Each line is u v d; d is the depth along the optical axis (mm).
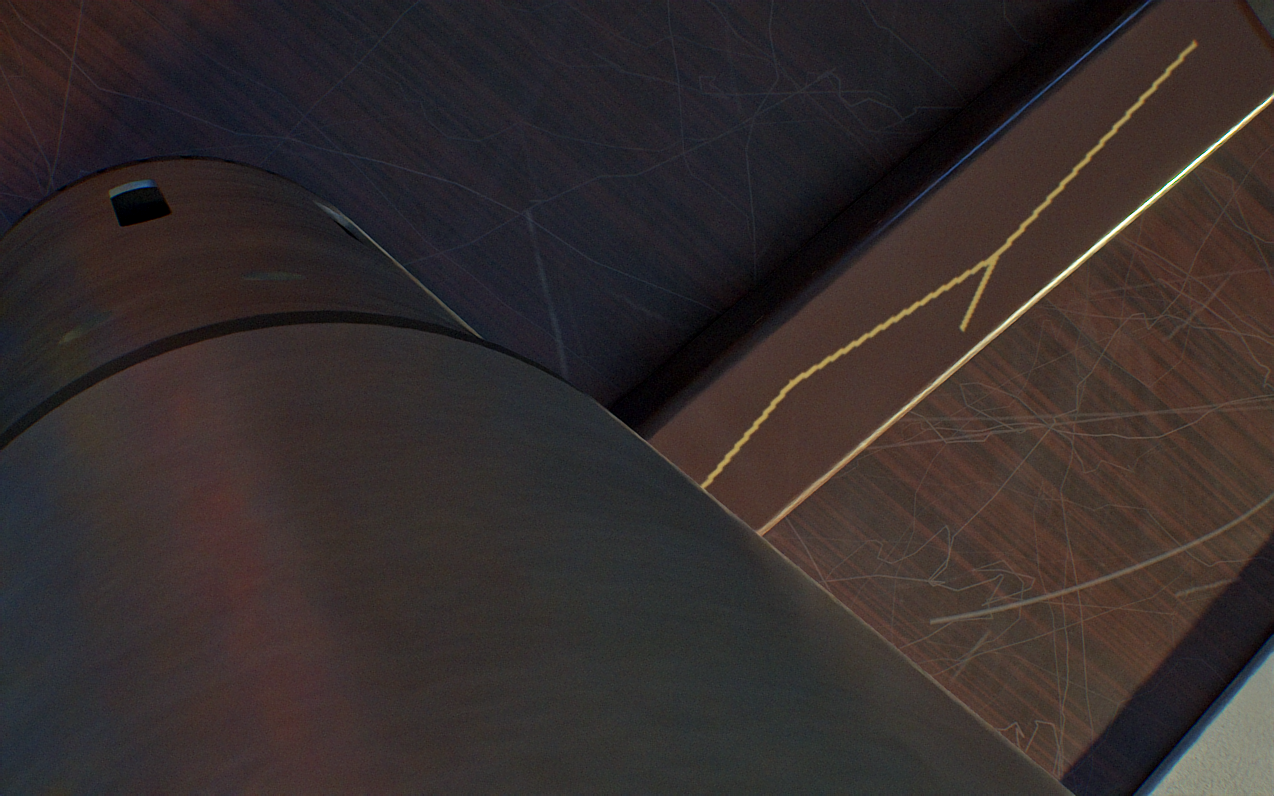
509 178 415
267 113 404
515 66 411
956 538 449
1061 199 415
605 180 419
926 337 416
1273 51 416
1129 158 416
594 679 81
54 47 395
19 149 398
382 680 83
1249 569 462
